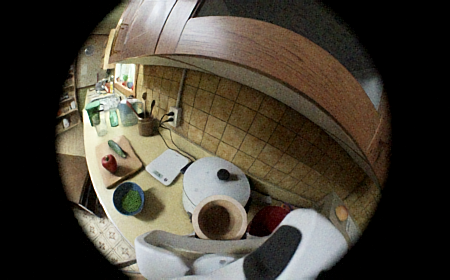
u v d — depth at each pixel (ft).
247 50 0.284
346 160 0.943
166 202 1.087
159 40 0.363
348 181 0.974
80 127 2.380
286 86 0.337
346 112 0.204
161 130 2.216
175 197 1.214
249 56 0.292
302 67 0.235
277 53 0.250
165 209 0.996
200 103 1.643
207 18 0.251
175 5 0.218
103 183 0.686
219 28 0.267
